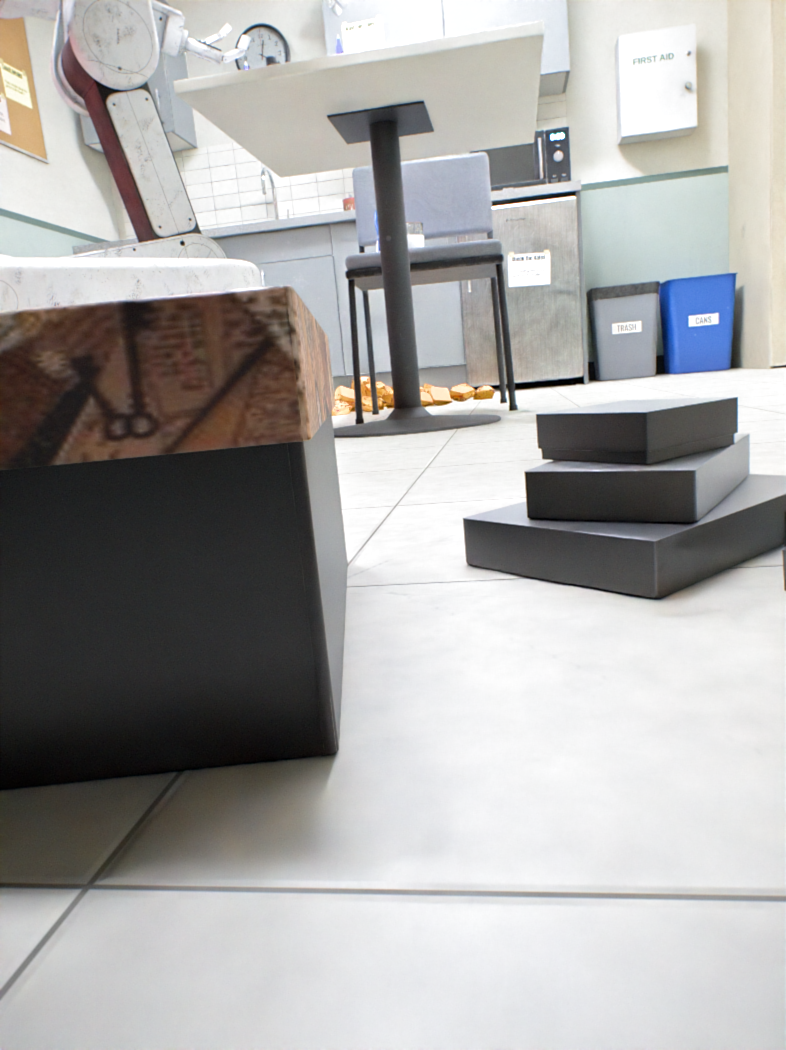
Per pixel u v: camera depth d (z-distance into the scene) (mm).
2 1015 178
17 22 3604
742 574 461
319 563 283
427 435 1653
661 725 286
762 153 3399
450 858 220
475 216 2498
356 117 1740
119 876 226
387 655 383
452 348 3744
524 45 1445
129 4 1433
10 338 249
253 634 275
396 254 1836
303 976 181
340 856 226
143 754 282
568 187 3482
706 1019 160
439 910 199
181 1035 168
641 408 503
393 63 1471
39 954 197
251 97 1576
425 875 214
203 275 1419
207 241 1578
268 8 4085
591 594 450
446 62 1491
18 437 255
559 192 3498
